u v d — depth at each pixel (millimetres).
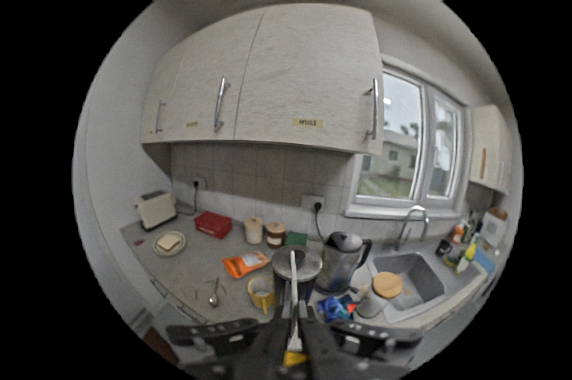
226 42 316
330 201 690
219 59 334
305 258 257
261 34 300
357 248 357
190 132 399
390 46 465
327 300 329
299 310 73
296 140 360
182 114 391
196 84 362
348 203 687
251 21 286
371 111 317
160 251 354
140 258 254
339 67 303
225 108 367
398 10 256
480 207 492
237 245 605
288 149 669
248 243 639
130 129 379
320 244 702
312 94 331
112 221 246
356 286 409
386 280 276
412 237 663
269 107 351
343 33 270
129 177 425
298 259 234
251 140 377
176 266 343
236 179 736
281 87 336
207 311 224
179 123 400
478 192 487
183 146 756
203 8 303
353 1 345
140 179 524
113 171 285
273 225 654
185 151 759
